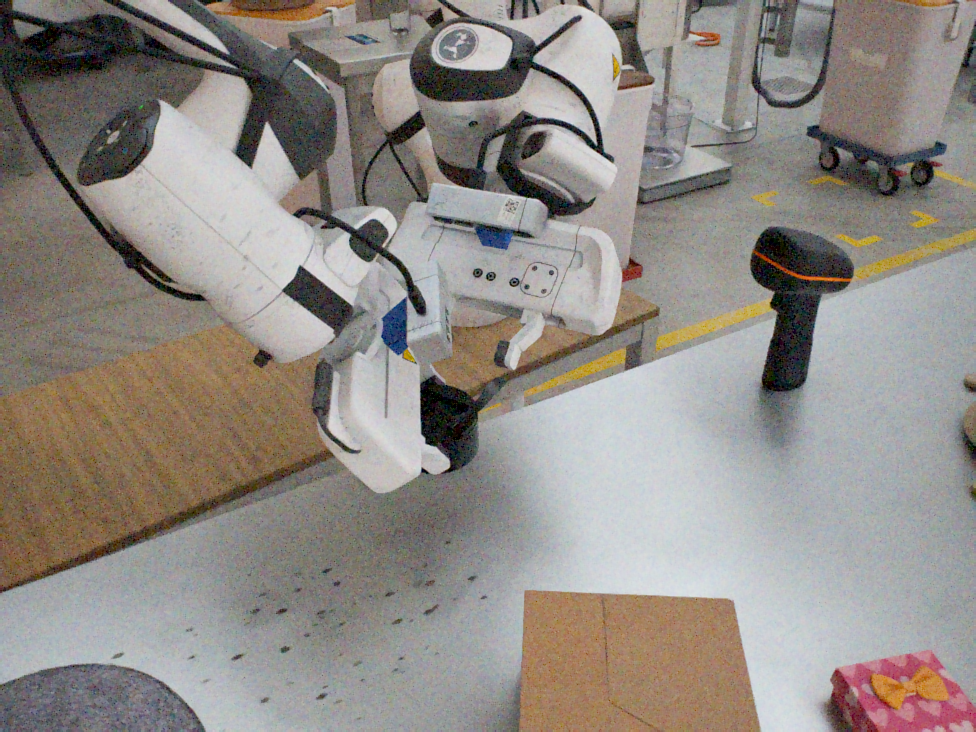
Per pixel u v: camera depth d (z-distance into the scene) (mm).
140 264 603
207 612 656
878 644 620
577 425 840
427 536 719
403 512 743
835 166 3649
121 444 1127
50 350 2612
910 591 660
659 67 5111
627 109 2323
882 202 3410
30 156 4042
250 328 581
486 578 679
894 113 3293
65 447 1124
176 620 650
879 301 1029
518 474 782
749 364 923
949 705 546
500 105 735
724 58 5251
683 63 5175
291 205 3308
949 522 721
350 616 650
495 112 743
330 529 728
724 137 4074
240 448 1115
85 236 3290
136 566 697
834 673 574
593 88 729
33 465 1095
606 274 673
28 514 1020
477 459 800
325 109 630
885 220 3269
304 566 693
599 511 740
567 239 692
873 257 3017
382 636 634
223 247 540
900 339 958
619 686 499
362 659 618
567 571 684
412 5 4391
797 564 685
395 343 635
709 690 496
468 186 674
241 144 600
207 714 583
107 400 1210
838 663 607
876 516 728
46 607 663
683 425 837
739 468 783
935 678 557
